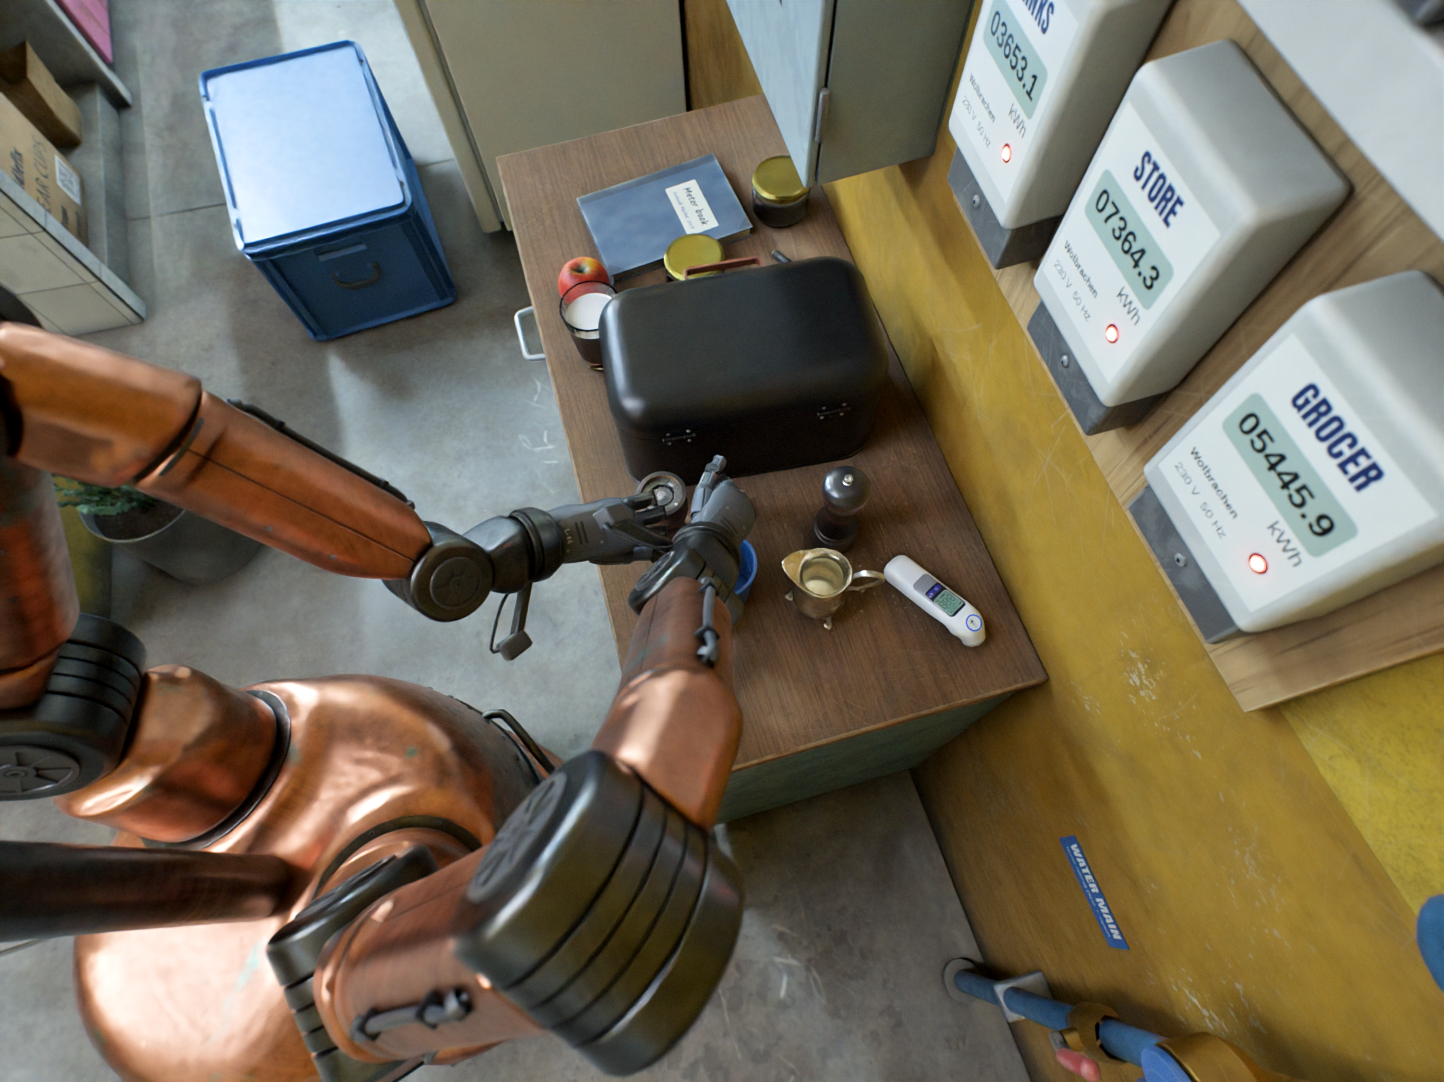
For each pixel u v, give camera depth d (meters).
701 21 1.749
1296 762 0.598
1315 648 0.529
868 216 1.094
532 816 0.335
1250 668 0.588
